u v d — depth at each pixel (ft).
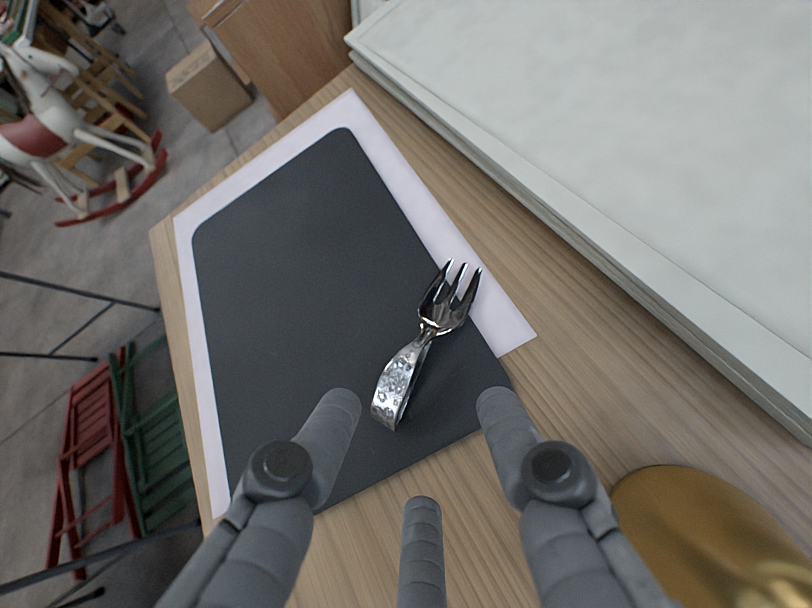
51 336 6.259
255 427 0.623
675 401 0.429
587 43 0.588
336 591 0.490
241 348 0.705
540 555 0.165
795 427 0.349
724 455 0.395
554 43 0.615
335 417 0.288
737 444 0.395
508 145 0.570
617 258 0.443
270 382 0.647
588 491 0.181
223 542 0.167
